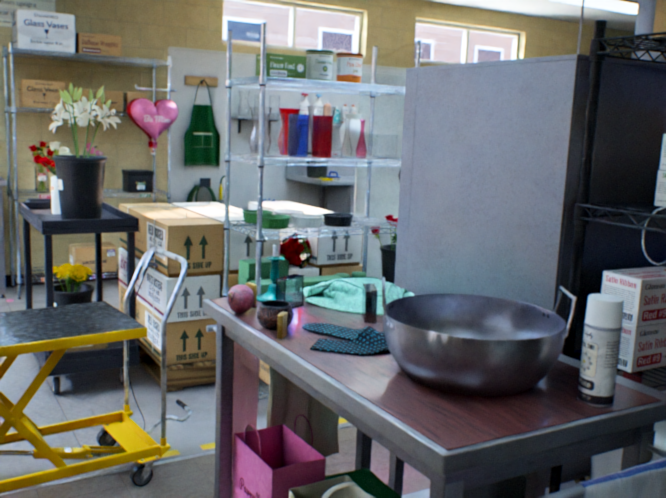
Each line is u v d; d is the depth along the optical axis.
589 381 1.338
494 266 1.906
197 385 3.901
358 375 1.459
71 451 2.817
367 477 2.237
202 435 3.282
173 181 6.478
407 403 1.320
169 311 2.755
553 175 1.715
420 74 2.139
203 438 3.252
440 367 1.337
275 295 2.034
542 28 8.309
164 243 3.715
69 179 3.618
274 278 2.037
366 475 2.249
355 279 2.112
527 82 1.772
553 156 1.712
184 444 3.184
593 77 1.599
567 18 8.251
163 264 3.748
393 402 1.322
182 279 2.766
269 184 6.945
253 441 2.107
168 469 2.950
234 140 6.697
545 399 1.368
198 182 6.594
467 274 2.001
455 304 1.655
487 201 1.917
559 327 1.483
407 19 7.401
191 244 3.736
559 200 1.703
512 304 1.612
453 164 2.029
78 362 3.630
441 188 2.081
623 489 1.267
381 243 4.638
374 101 4.010
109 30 6.002
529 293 1.801
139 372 4.065
